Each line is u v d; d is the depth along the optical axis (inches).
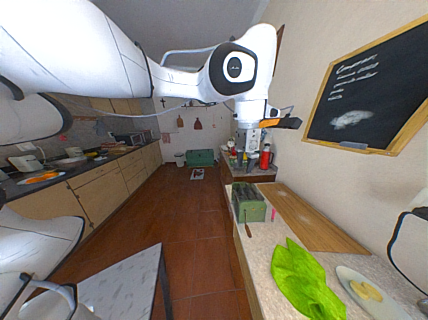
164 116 116.85
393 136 19.62
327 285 18.74
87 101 77.54
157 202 75.01
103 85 6.82
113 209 65.38
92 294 18.26
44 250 10.72
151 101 111.32
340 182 25.74
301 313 16.25
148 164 100.92
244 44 8.71
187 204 72.01
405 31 19.61
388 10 21.58
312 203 32.00
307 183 32.78
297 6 37.16
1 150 51.22
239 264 44.08
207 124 123.10
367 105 21.75
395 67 19.85
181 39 70.69
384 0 22.12
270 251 21.68
